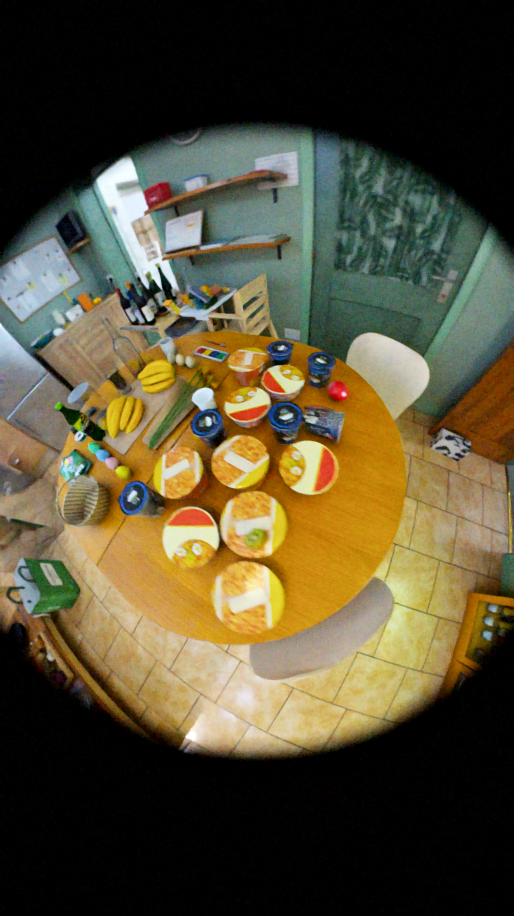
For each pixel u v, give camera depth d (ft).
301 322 4.319
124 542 1.584
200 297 3.381
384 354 2.572
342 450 1.803
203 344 3.059
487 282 1.768
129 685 2.212
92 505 1.800
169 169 2.123
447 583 2.586
